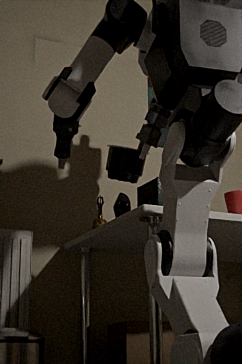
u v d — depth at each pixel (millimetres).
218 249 2557
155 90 1853
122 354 2290
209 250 1802
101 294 2578
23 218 2523
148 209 1926
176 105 1823
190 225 1786
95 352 2504
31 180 2580
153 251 1788
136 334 2277
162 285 1740
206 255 1796
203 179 1792
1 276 2324
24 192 2554
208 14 1744
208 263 1799
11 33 2718
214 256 1819
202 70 1712
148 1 3079
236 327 1390
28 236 2408
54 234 2561
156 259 1776
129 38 1833
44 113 2684
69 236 2586
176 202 1771
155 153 2866
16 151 2586
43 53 2758
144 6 3060
